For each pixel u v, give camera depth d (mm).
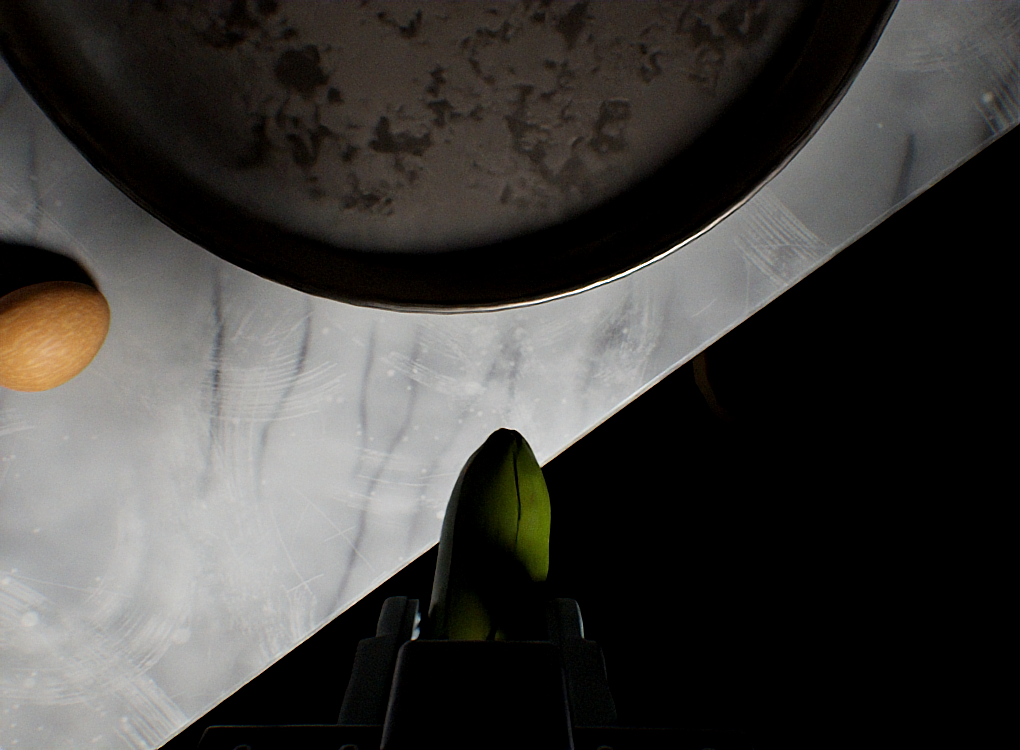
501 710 154
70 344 385
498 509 262
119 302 417
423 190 412
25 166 408
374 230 414
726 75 408
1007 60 411
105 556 434
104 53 402
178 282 417
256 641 441
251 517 433
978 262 1022
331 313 420
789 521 1374
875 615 1218
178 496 431
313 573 437
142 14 400
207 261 416
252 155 409
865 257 1038
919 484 1190
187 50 402
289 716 754
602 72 407
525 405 428
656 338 425
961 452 1185
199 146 408
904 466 1190
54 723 445
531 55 405
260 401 425
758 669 1406
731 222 418
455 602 257
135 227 413
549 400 428
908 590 864
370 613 1211
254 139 408
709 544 1377
